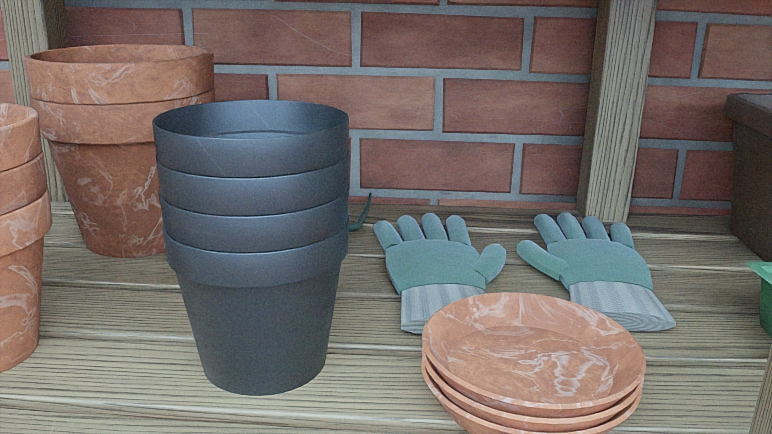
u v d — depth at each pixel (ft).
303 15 2.542
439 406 1.404
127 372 1.494
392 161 2.719
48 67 1.816
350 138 2.702
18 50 2.392
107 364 1.522
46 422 1.316
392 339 1.661
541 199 2.751
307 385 1.467
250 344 1.357
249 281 1.274
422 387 1.469
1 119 1.555
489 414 1.225
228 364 1.392
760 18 2.468
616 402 1.295
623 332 1.443
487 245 2.256
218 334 1.360
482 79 2.598
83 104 1.834
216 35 2.582
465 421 1.278
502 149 2.679
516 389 1.329
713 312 1.864
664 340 1.677
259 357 1.375
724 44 2.497
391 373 1.519
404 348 1.628
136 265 2.042
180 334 1.659
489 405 1.238
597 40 2.394
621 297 1.771
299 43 2.578
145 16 2.571
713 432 1.337
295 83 2.632
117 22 2.584
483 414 1.241
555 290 1.940
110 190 1.970
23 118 1.520
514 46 2.545
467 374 1.375
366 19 2.538
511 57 2.559
